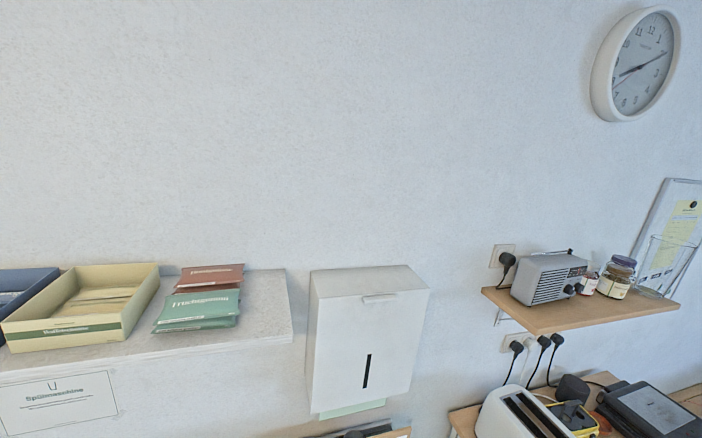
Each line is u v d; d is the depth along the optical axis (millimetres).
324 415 745
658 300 908
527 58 662
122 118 469
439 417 1045
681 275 1227
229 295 468
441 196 718
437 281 812
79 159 469
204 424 728
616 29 692
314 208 624
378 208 673
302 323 717
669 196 1001
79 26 417
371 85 574
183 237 560
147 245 545
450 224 757
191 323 429
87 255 519
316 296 588
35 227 481
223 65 487
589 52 710
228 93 503
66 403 598
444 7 567
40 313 411
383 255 723
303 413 823
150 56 453
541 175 799
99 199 496
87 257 520
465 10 581
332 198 629
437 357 926
